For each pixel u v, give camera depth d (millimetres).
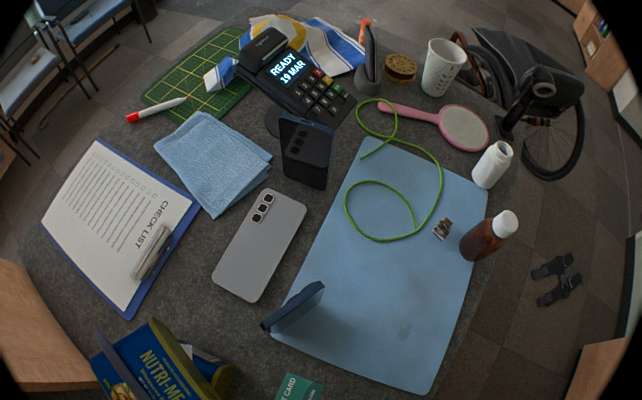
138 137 527
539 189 1359
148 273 412
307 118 454
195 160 493
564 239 1239
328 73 587
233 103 556
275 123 531
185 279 422
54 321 362
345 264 434
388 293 417
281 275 430
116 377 198
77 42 1229
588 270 1162
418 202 477
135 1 1436
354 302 412
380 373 370
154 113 552
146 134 529
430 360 376
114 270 415
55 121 1506
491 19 2114
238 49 628
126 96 1561
